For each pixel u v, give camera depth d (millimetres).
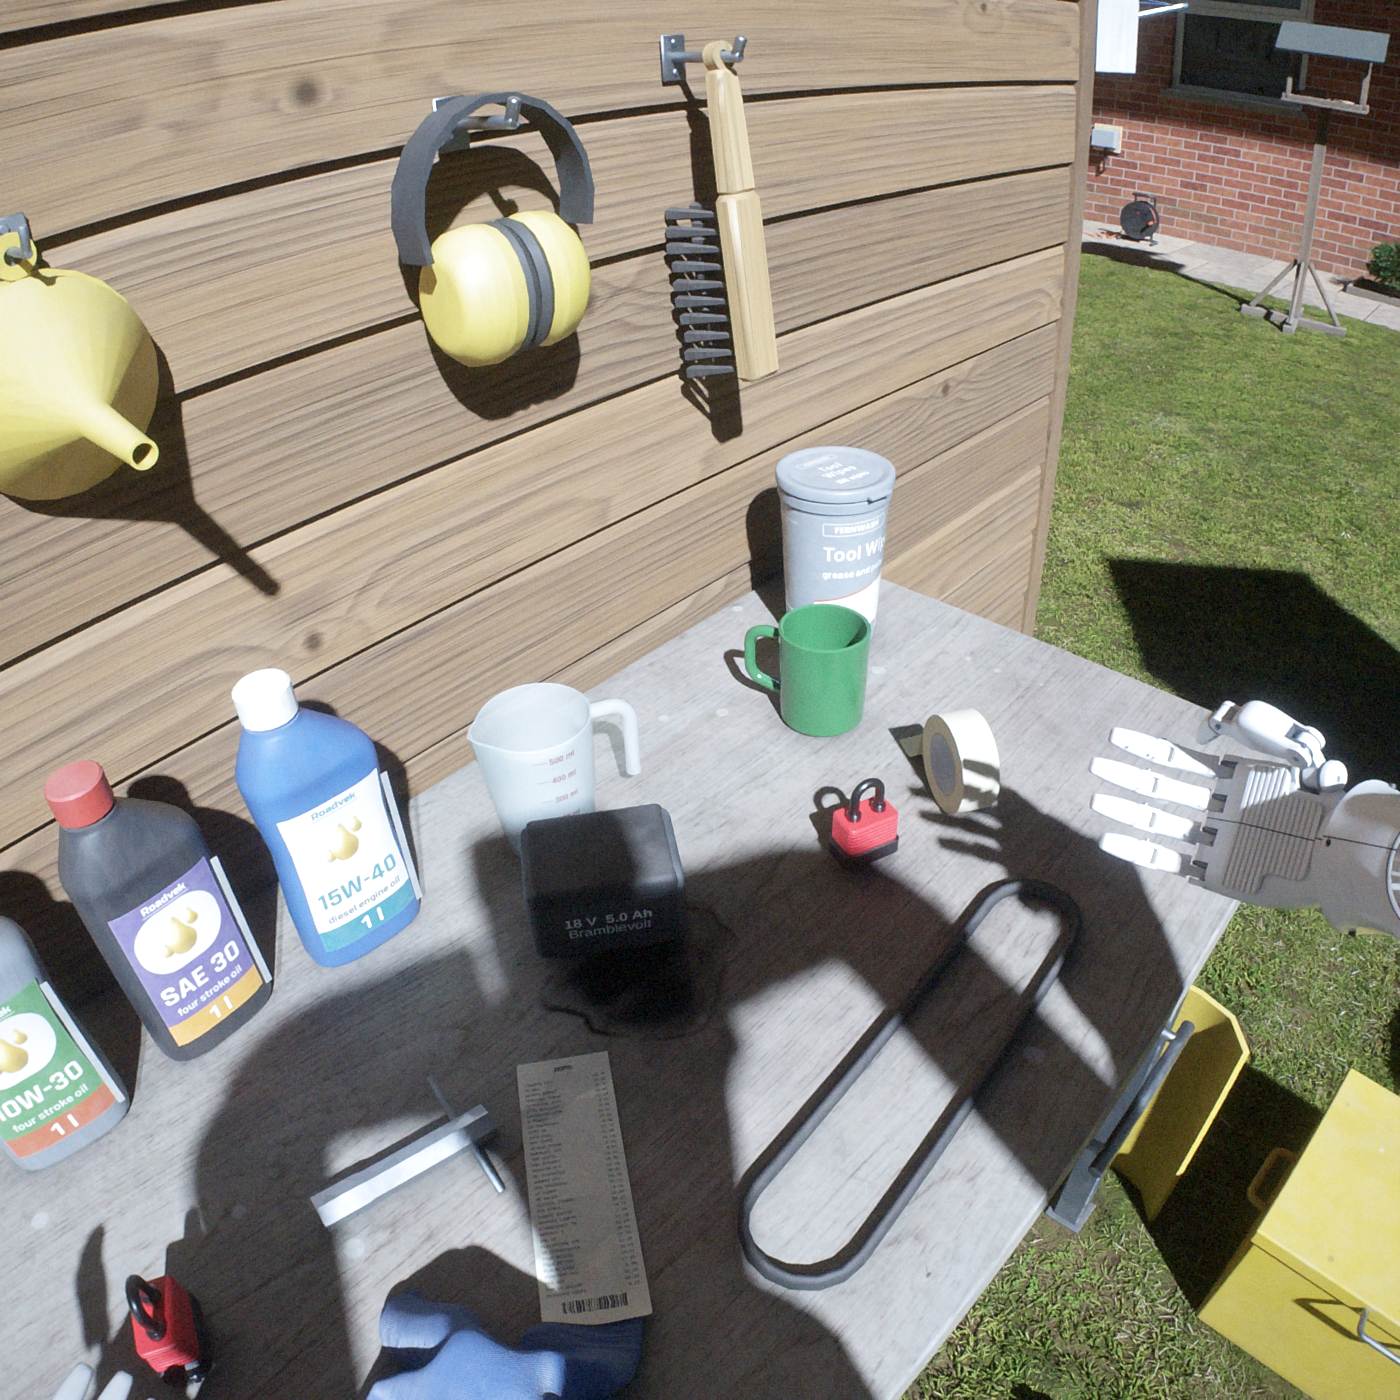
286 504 709
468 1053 684
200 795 746
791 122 922
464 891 809
